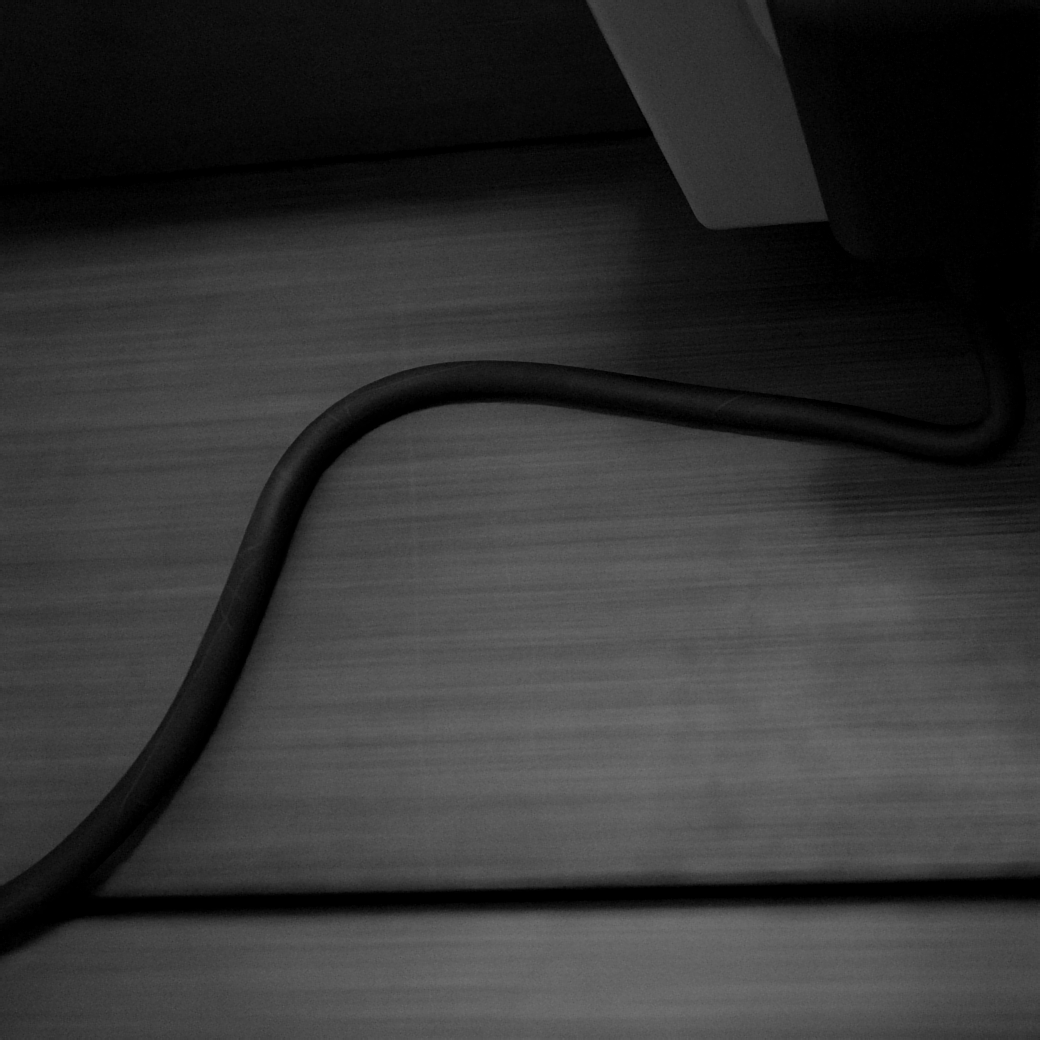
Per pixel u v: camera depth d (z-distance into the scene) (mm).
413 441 156
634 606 141
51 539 156
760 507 145
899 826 124
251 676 142
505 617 142
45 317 176
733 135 113
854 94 74
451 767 134
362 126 174
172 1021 124
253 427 161
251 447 159
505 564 146
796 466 147
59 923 131
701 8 95
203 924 129
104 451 162
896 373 152
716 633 138
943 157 81
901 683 132
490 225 174
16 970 128
